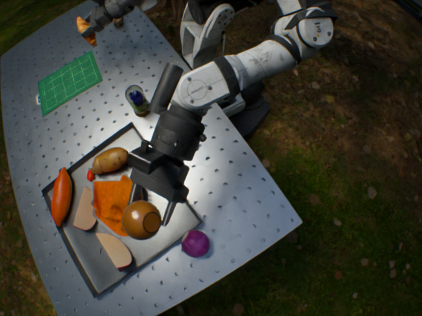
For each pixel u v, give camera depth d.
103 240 0.605
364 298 1.241
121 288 0.614
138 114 0.775
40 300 1.253
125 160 0.692
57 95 0.838
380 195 1.460
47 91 0.849
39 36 0.988
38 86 0.862
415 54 1.922
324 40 0.380
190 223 0.676
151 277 0.626
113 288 0.614
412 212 1.409
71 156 0.752
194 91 0.370
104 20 0.677
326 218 1.426
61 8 2.259
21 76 0.897
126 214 0.412
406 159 1.542
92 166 0.690
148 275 0.628
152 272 0.631
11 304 1.223
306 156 1.564
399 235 1.364
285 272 1.328
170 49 0.893
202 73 0.366
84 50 0.919
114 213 0.656
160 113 0.406
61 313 0.580
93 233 0.666
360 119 1.655
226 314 1.255
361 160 1.549
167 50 0.892
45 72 0.891
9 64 0.936
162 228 0.672
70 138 0.775
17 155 0.759
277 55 0.400
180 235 0.665
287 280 1.312
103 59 0.892
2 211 1.460
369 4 2.181
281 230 0.664
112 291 0.621
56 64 0.902
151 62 0.873
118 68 0.871
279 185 1.505
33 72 0.898
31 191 0.712
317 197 1.471
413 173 1.502
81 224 0.617
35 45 0.965
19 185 0.719
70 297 0.599
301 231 1.404
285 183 1.508
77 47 0.930
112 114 0.800
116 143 0.762
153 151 0.361
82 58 0.899
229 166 0.730
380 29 2.027
